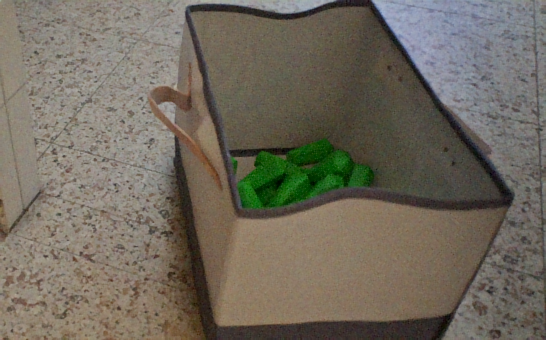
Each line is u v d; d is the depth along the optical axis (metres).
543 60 1.322
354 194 0.632
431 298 0.715
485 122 1.169
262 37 0.935
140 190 1.042
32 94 1.244
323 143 1.064
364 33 0.951
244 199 0.935
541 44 1.369
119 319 0.857
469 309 0.866
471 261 0.674
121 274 0.914
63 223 0.989
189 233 0.951
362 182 0.922
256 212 0.607
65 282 0.904
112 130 1.159
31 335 0.840
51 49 1.366
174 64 1.319
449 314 0.742
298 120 1.064
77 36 1.406
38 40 1.394
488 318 0.855
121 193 1.037
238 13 0.915
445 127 0.756
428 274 0.684
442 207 0.617
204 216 0.779
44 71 1.303
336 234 0.657
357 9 0.927
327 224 0.645
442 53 1.345
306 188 0.942
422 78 0.772
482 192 0.675
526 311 0.863
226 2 1.518
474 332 0.839
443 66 1.308
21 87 0.884
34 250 0.948
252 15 0.912
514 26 1.426
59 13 1.483
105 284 0.901
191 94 0.815
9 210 0.952
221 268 0.683
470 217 0.626
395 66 0.864
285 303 0.709
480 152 0.663
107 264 0.928
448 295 0.714
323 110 1.054
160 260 0.932
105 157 1.104
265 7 1.498
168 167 1.083
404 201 0.625
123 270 0.920
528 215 0.995
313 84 1.016
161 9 1.494
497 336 0.834
